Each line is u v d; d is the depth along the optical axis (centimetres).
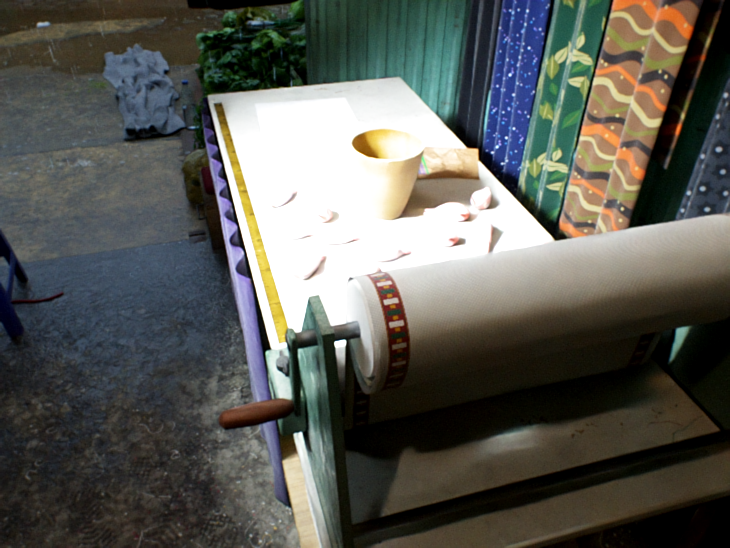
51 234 266.0
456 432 86.7
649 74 116.0
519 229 127.7
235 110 174.2
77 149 329.0
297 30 369.2
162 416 189.1
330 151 154.6
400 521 70.7
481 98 186.3
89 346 212.7
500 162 179.8
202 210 282.7
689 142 140.2
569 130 145.2
